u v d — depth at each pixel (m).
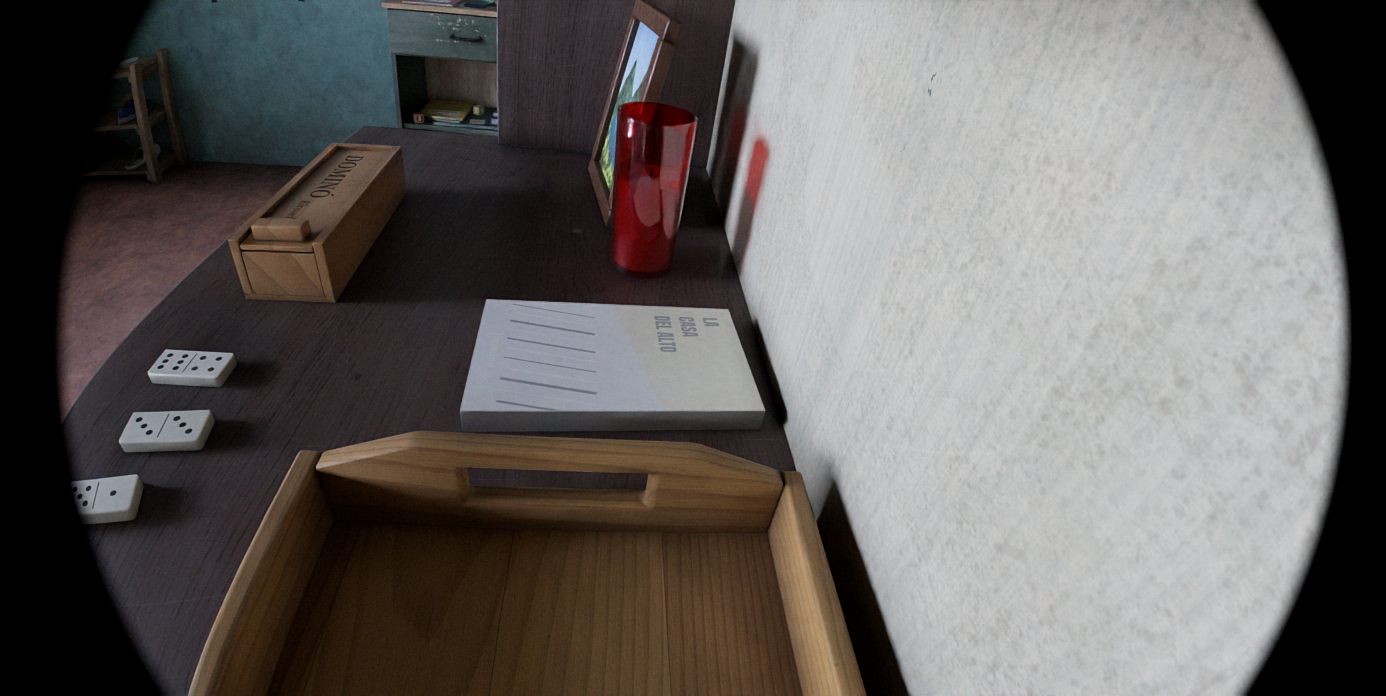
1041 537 0.144
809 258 0.334
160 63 2.043
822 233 0.317
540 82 0.644
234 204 2.108
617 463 0.239
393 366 0.344
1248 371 0.093
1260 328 0.091
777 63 0.430
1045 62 0.152
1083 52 0.137
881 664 0.218
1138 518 0.115
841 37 0.305
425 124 2.139
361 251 0.428
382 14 2.153
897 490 0.220
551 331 0.373
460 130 2.164
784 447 0.345
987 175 0.178
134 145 2.267
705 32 0.630
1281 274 0.087
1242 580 0.089
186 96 2.198
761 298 0.430
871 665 0.226
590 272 0.473
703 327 0.406
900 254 0.230
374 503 0.240
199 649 0.192
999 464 0.164
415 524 0.251
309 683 0.188
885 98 0.251
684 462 0.243
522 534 0.258
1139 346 0.119
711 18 0.622
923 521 0.200
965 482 0.179
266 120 2.328
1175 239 0.111
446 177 0.581
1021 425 0.156
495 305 0.386
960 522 0.179
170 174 2.242
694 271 0.504
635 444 0.244
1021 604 0.148
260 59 2.172
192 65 2.125
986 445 0.170
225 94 2.229
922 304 0.212
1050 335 0.147
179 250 1.797
